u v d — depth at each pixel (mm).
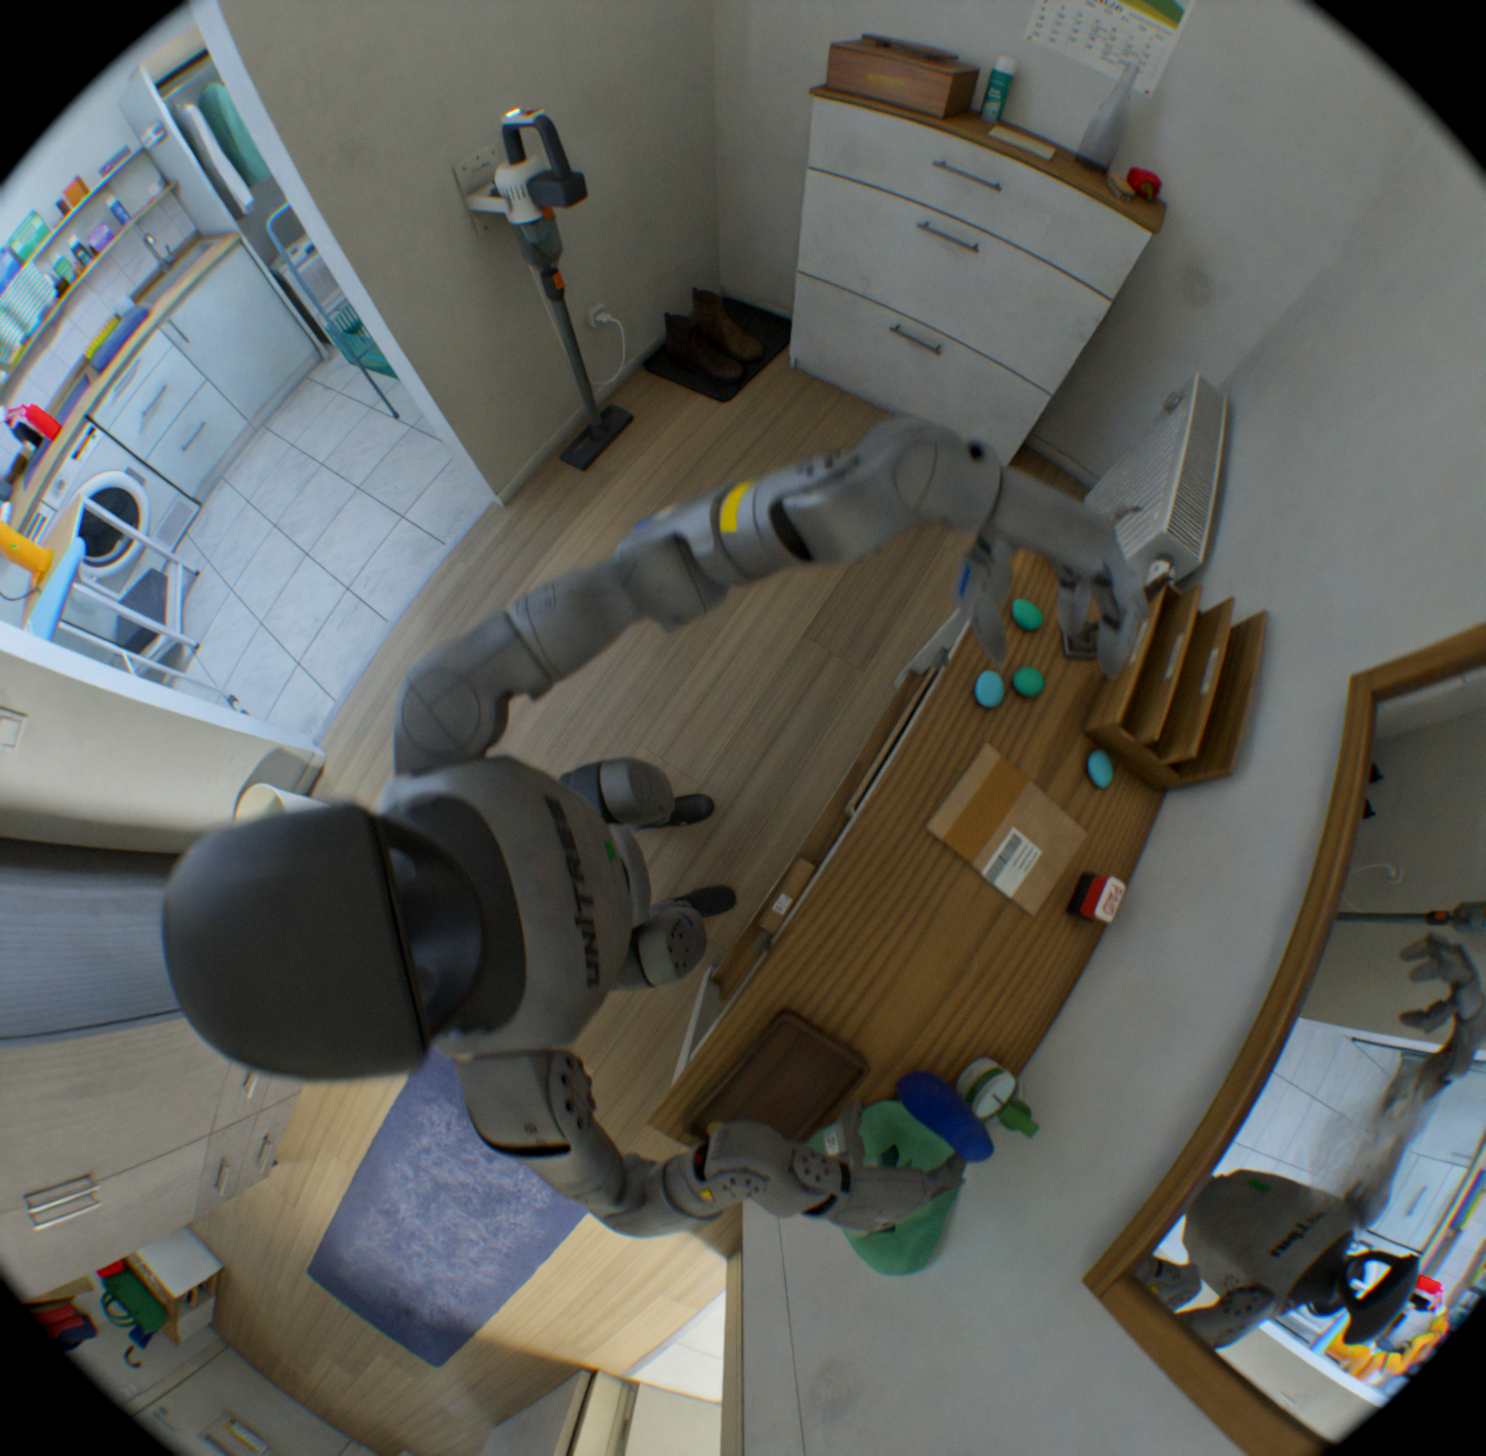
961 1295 357
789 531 325
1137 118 495
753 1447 295
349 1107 1243
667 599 372
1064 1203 360
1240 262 657
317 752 1416
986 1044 581
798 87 835
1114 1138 372
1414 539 292
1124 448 1428
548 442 1593
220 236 920
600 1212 362
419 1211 1174
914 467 263
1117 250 737
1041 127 667
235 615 1546
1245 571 662
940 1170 399
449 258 840
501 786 349
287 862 143
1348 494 427
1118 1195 314
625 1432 782
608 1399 917
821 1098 564
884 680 1515
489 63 468
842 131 794
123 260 664
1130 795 639
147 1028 526
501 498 1570
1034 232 822
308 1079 137
